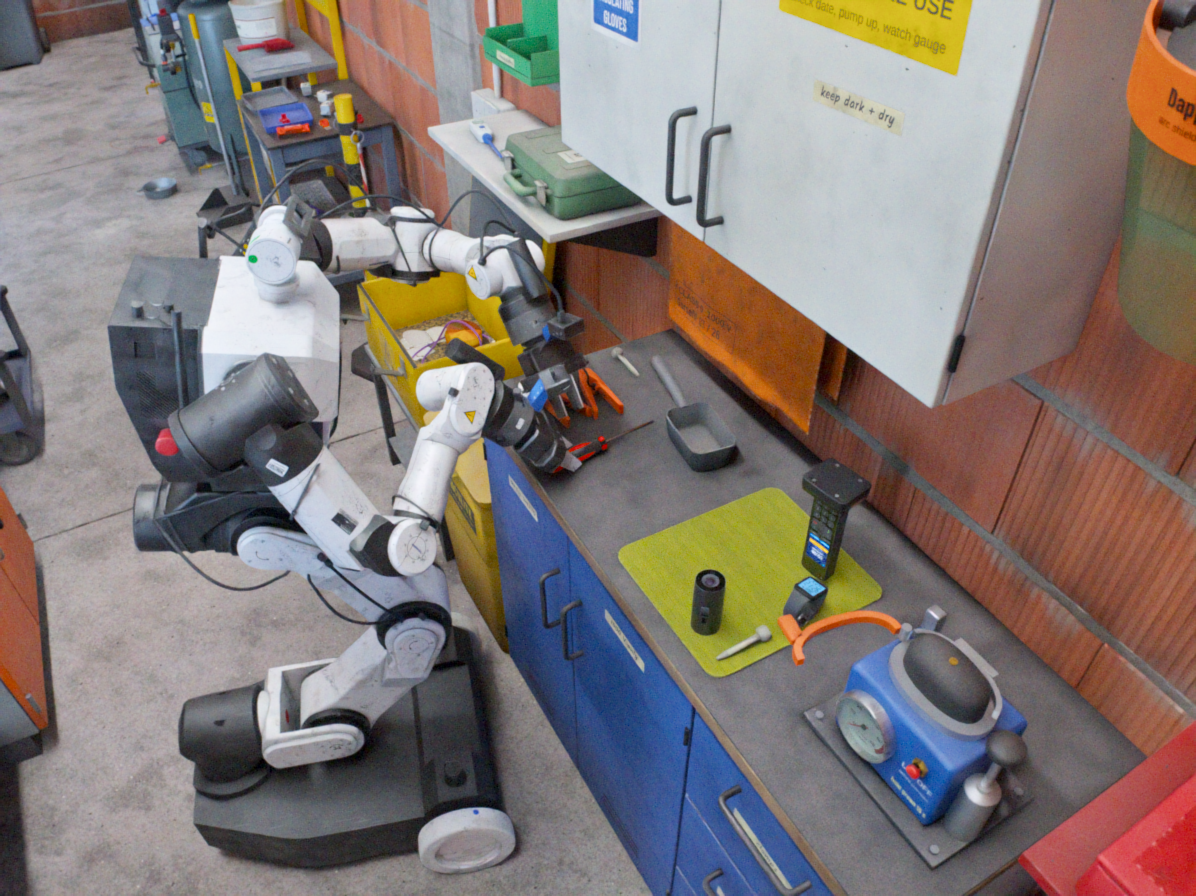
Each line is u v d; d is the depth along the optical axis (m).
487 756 1.869
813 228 0.974
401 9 2.695
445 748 1.872
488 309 2.479
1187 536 0.930
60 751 2.053
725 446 1.504
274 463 1.072
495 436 1.359
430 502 1.248
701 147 1.044
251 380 1.040
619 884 1.833
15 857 1.841
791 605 1.191
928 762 0.941
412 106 2.907
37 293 3.766
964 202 0.777
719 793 1.218
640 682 1.362
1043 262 0.849
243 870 1.844
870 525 1.383
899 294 0.889
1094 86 0.732
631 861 1.872
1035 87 0.695
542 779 2.023
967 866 0.964
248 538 1.388
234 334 1.131
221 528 1.400
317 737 1.743
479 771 1.819
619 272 1.958
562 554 1.507
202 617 2.382
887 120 0.824
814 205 0.959
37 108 5.764
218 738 1.729
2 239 4.197
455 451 1.286
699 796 1.293
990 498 1.185
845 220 0.924
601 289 2.068
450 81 2.452
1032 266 0.843
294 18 4.151
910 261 0.860
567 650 1.555
